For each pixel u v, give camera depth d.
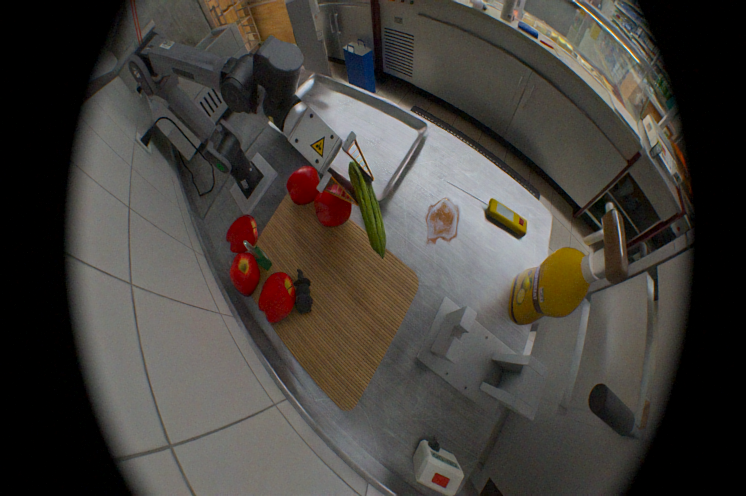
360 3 1.391
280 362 0.361
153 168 0.360
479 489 0.330
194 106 0.293
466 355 0.348
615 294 0.220
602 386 0.119
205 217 0.520
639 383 0.102
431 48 1.348
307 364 0.369
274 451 0.181
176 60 0.172
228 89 0.224
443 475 0.228
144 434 0.058
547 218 0.426
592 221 1.229
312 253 0.444
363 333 0.383
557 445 0.211
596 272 0.158
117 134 0.206
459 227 0.439
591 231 1.267
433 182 0.481
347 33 1.693
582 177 1.058
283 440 0.210
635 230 0.833
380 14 1.387
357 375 0.358
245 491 0.107
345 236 0.451
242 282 0.357
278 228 0.473
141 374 0.088
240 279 0.355
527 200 0.447
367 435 0.320
